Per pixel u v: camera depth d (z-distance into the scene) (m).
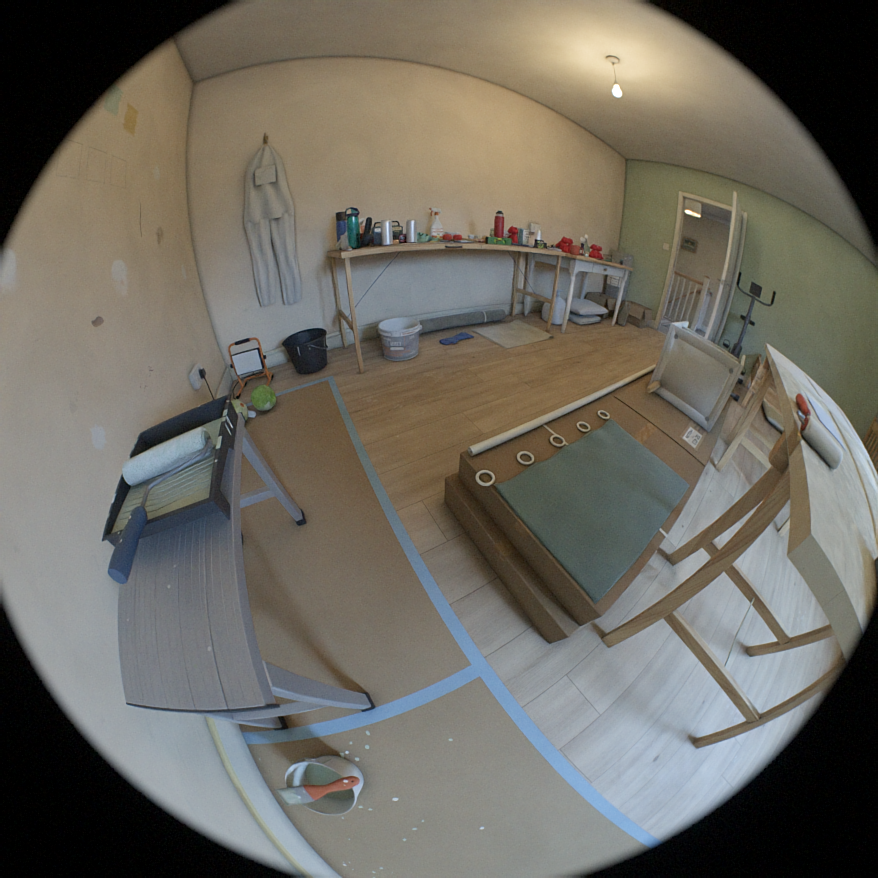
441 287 2.173
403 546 0.823
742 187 0.798
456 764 0.303
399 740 0.359
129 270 0.429
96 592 0.156
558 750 0.299
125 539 0.172
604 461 0.758
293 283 1.539
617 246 2.841
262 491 0.691
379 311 2.045
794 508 0.102
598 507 0.632
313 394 1.506
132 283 0.465
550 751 0.302
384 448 1.171
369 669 0.517
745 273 1.392
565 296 2.939
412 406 1.406
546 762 0.275
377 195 1.466
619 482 0.691
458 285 2.235
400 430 1.262
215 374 1.374
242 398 1.501
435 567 0.770
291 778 0.167
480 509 0.777
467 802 0.196
